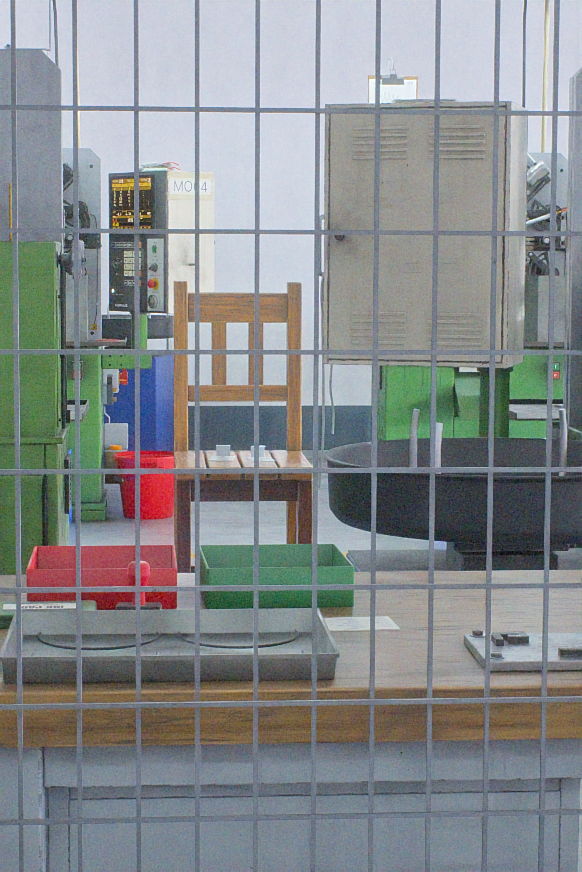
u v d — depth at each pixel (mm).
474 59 10995
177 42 10849
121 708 1622
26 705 1561
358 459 3431
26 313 4013
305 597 2002
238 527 7998
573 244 4339
